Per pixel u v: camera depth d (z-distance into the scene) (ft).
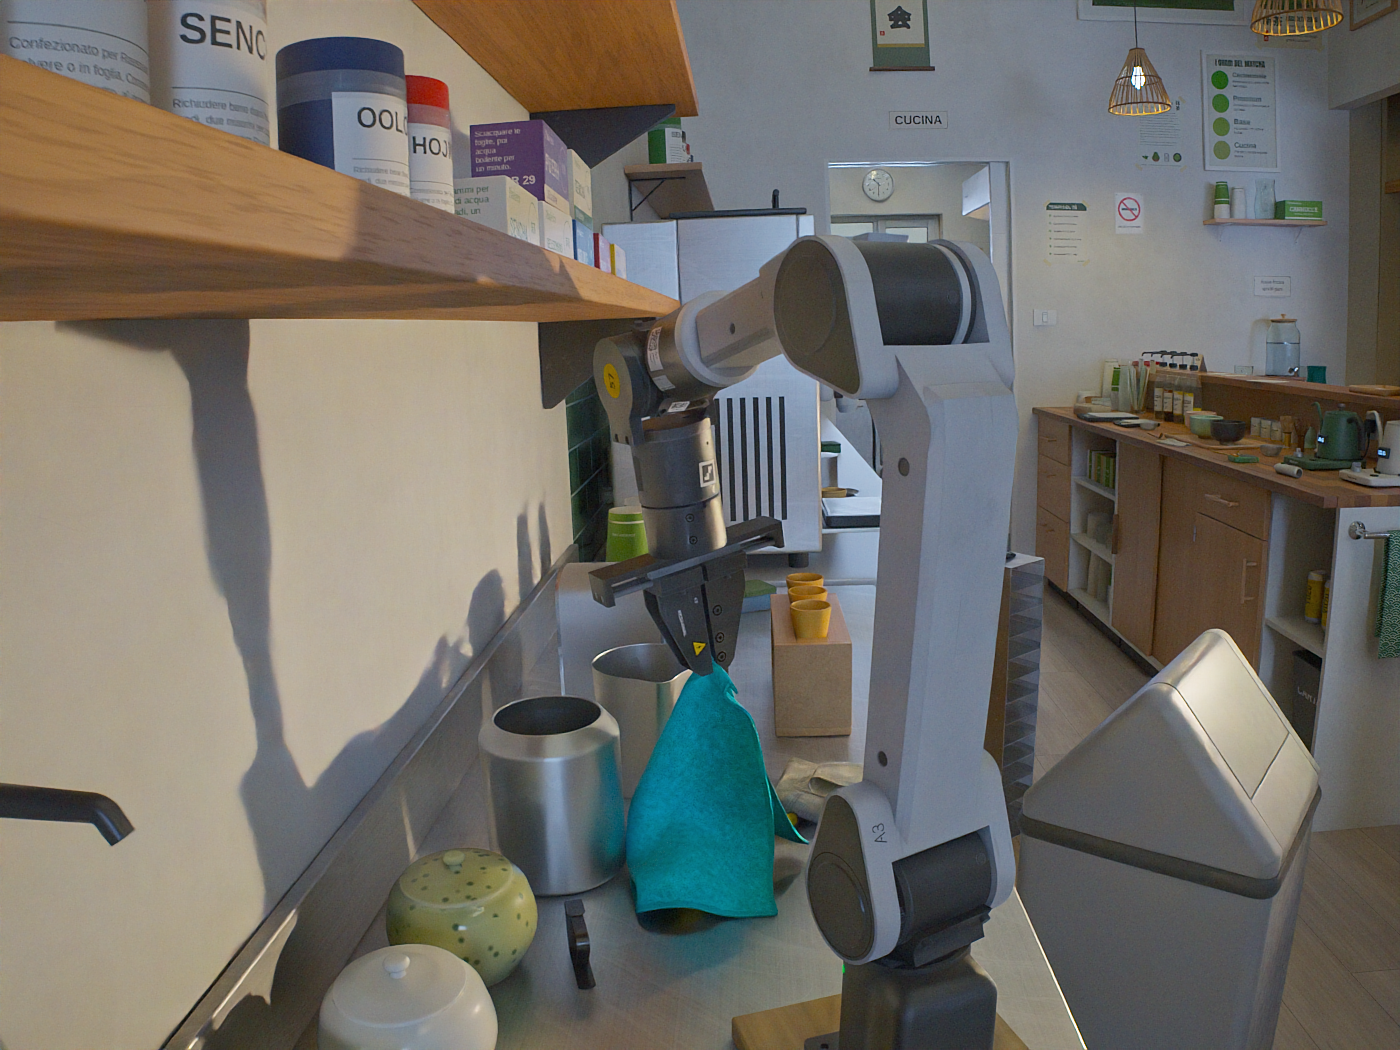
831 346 1.416
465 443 3.490
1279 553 8.452
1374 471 7.771
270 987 1.776
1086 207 15.278
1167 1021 4.103
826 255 1.399
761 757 2.450
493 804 2.437
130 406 1.520
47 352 1.310
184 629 1.668
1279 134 14.735
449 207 1.848
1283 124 14.771
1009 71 14.981
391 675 2.695
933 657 1.428
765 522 2.455
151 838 1.520
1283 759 4.283
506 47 3.448
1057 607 15.021
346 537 2.419
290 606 2.097
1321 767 7.648
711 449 2.276
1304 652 8.454
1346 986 5.786
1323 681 7.518
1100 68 14.857
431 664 3.043
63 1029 1.253
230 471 1.852
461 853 2.107
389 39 2.705
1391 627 7.151
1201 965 3.967
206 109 1.014
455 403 3.377
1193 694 4.120
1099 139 15.067
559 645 3.680
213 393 1.790
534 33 3.300
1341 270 15.117
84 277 0.726
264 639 1.970
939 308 1.451
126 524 1.505
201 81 1.006
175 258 0.659
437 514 3.155
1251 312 15.367
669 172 8.271
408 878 2.086
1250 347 15.470
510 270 1.414
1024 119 15.102
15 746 1.216
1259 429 11.206
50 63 0.756
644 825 2.543
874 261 1.411
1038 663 8.107
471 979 1.762
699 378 1.977
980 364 1.440
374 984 1.692
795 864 2.551
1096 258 15.414
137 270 0.716
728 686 2.349
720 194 15.652
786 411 5.553
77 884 1.320
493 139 2.733
